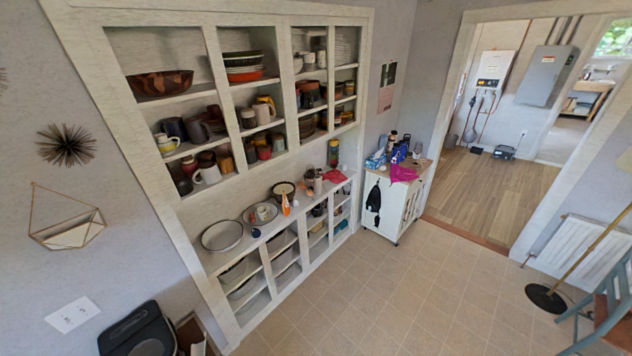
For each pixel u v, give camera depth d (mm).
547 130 3550
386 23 1702
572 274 1866
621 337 1254
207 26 858
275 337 1741
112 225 857
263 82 1136
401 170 2111
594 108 5070
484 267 2160
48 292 786
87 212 787
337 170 2154
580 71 3084
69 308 844
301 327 1792
